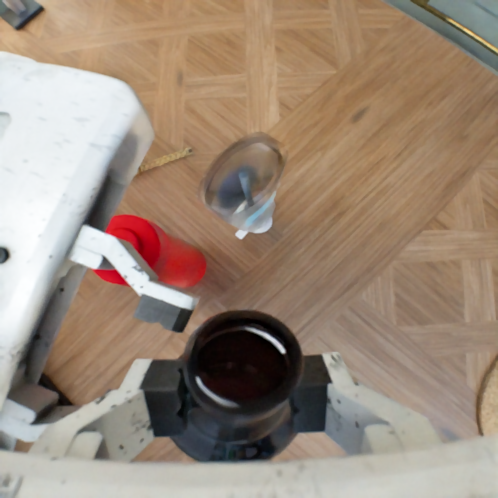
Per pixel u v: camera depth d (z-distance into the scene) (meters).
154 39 0.474
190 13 0.478
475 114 0.427
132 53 0.472
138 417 0.082
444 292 0.393
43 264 0.109
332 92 0.443
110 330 0.408
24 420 0.108
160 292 0.120
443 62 0.442
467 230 0.403
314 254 0.409
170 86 0.458
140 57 0.469
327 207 0.418
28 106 0.114
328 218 0.415
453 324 0.386
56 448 0.061
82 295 0.417
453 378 0.376
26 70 0.115
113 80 0.118
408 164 0.421
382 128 0.431
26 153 0.112
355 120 0.434
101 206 0.141
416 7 0.575
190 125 0.446
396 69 0.444
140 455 0.381
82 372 0.401
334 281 0.403
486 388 0.360
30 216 0.109
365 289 0.399
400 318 0.391
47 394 0.125
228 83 0.453
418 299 0.393
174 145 0.442
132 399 0.080
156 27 0.477
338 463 0.051
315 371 0.090
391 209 0.413
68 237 0.113
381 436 0.064
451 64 0.441
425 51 0.447
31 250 0.108
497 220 0.403
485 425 0.351
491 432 0.349
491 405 0.355
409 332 0.388
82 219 0.116
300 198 0.421
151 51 0.470
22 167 0.111
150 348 0.402
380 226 0.410
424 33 0.452
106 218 0.141
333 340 0.392
